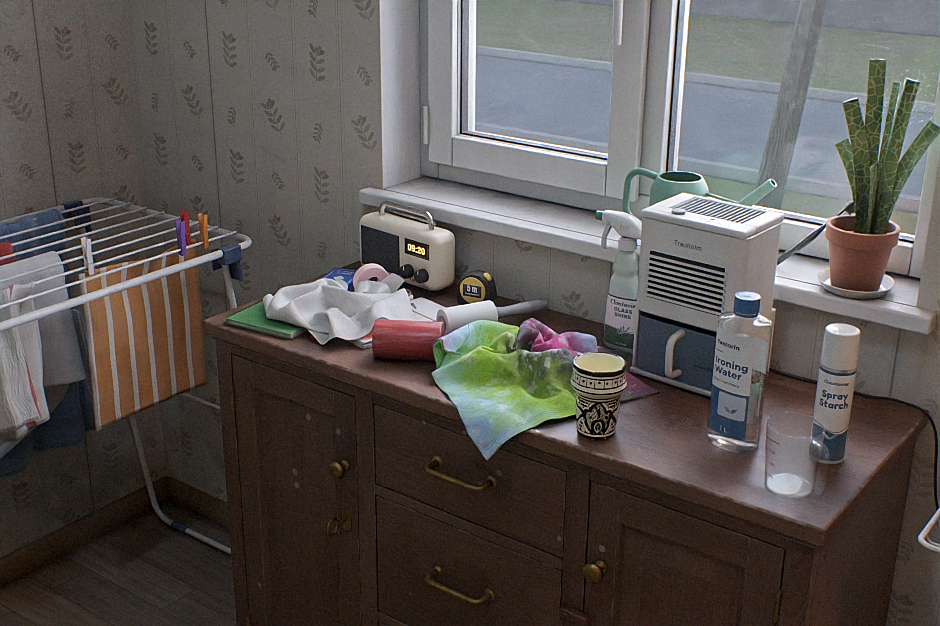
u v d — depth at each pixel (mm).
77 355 2444
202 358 2637
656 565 1762
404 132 2493
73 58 2732
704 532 1691
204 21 2654
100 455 3061
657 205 1922
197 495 3185
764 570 1648
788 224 2090
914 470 1951
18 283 2323
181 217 2504
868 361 1945
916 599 2017
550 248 2264
